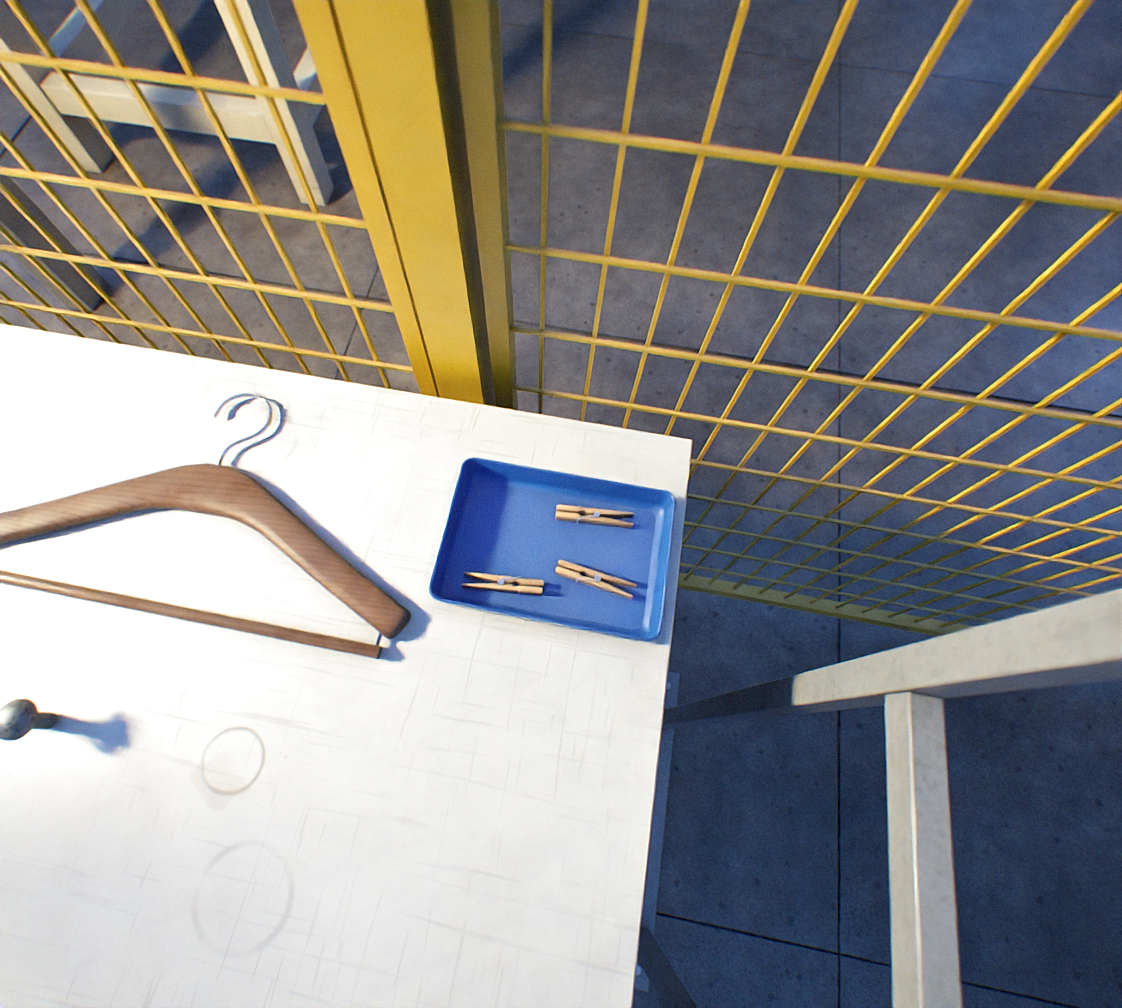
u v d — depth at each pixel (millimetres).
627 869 454
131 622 525
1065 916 1099
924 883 356
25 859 455
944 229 1746
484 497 567
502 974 429
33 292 671
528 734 490
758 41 2079
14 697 500
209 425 600
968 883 1119
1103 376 1551
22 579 527
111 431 597
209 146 1873
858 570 1351
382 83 345
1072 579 1344
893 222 1756
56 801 471
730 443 1474
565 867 454
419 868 454
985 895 1112
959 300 1646
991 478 643
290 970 429
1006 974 1066
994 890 1115
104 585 537
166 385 618
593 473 581
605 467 583
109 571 542
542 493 568
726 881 1119
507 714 496
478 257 514
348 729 491
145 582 538
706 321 1616
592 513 550
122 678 506
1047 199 352
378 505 567
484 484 572
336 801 471
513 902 445
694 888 1115
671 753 1198
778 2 2165
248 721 494
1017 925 1094
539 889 449
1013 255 1708
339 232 1736
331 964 431
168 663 511
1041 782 1185
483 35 323
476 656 514
